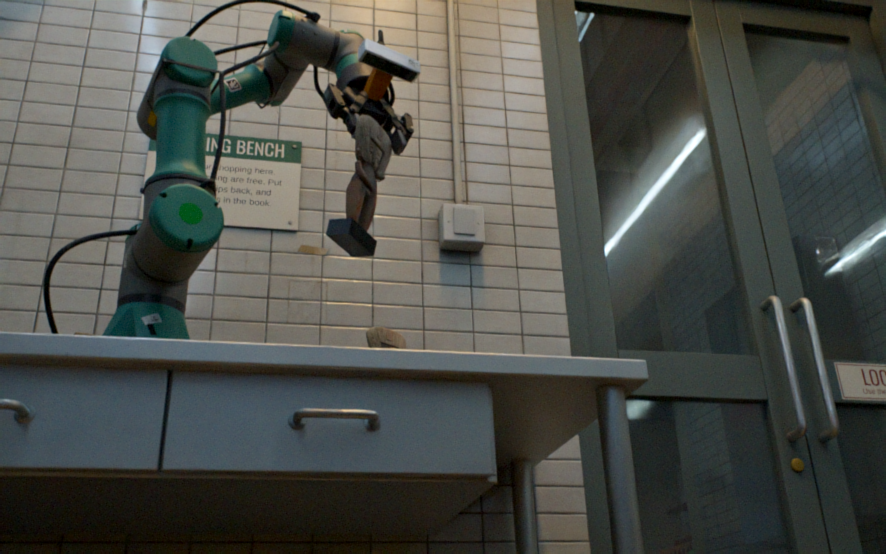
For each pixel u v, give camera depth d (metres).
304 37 1.258
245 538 1.392
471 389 1.049
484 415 1.038
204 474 0.962
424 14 1.942
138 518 1.187
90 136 1.642
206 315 1.538
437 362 1.027
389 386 1.029
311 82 1.799
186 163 1.077
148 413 0.959
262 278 1.590
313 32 1.264
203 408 0.974
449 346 1.608
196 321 1.530
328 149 1.738
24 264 1.510
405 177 1.747
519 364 1.048
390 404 1.020
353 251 1.102
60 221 1.557
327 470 0.972
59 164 1.604
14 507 1.087
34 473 0.927
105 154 1.632
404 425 1.013
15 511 1.112
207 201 1.049
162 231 1.007
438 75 1.876
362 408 1.011
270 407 0.990
